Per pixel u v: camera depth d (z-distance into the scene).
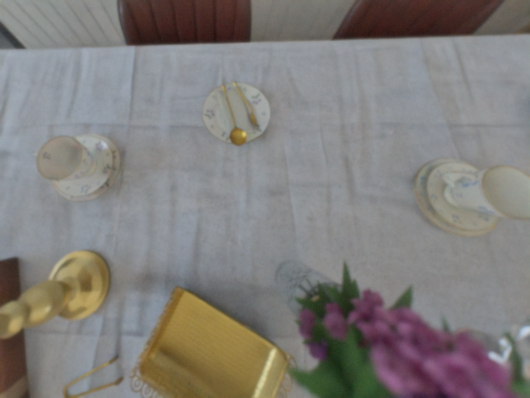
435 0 0.495
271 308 0.321
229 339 0.309
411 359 0.109
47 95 0.443
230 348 0.306
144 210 0.369
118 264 0.348
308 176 0.372
